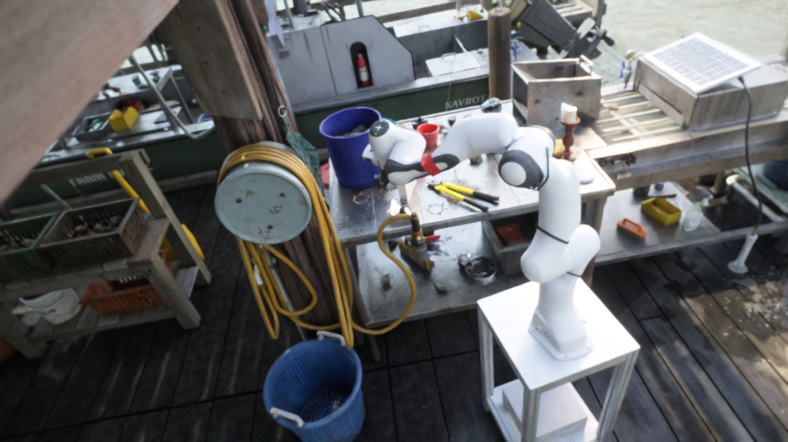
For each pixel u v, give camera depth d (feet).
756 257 8.648
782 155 7.401
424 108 13.789
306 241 6.624
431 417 7.288
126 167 8.331
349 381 7.689
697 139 7.043
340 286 6.806
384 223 6.016
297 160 5.400
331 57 13.155
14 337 9.072
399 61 13.448
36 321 9.417
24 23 1.458
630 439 6.579
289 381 7.340
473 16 16.671
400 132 4.702
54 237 8.228
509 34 11.969
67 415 8.356
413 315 7.501
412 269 8.281
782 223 8.243
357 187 7.046
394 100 13.448
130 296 9.531
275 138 5.629
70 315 9.289
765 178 8.797
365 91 13.483
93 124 13.941
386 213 6.539
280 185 5.141
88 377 8.944
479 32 16.911
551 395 6.405
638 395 7.038
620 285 8.652
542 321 4.936
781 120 6.730
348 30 12.738
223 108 5.010
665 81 7.181
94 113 17.603
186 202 13.206
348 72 13.486
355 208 6.740
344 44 12.966
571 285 4.591
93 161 8.502
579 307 5.304
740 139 7.136
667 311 8.070
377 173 7.003
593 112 7.431
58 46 1.598
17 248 8.525
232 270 10.676
